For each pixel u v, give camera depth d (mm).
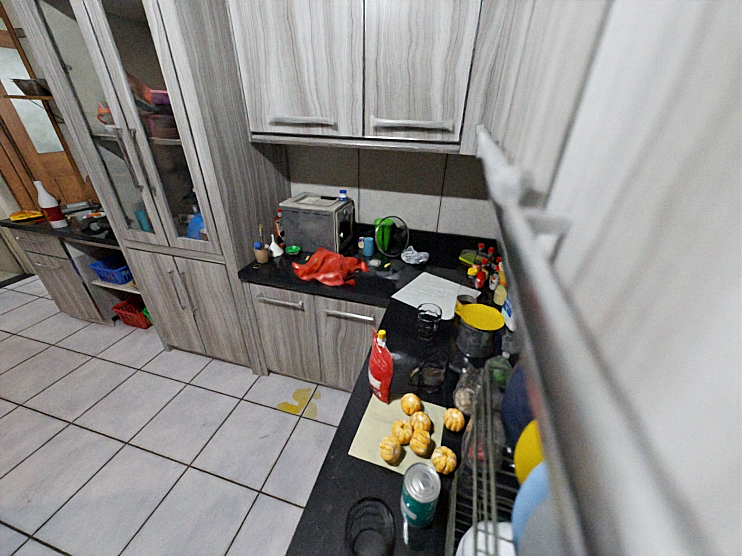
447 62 1125
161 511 1315
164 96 1381
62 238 1972
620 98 139
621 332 110
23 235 2039
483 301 1370
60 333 2295
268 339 1781
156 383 1905
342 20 1155
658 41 117
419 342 1123
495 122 723
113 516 1298
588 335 133
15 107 2736
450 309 1308
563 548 132
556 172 216
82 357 2085
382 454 724
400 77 1189
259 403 1790
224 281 1636
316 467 1482
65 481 1413
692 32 99
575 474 145
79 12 1154
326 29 1184
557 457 152
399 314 1271
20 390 1845
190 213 1817
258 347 1848
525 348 226
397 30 1122
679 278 88
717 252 77
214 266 1602
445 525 635
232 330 1821
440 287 1467
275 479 1432
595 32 183
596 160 153
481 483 706
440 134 1245
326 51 1219
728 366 69
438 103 1195
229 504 1341
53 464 1477
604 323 122
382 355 832
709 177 83
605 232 133
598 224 140
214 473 1450
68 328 2346
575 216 167
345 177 1809
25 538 1232
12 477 1426
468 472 727
